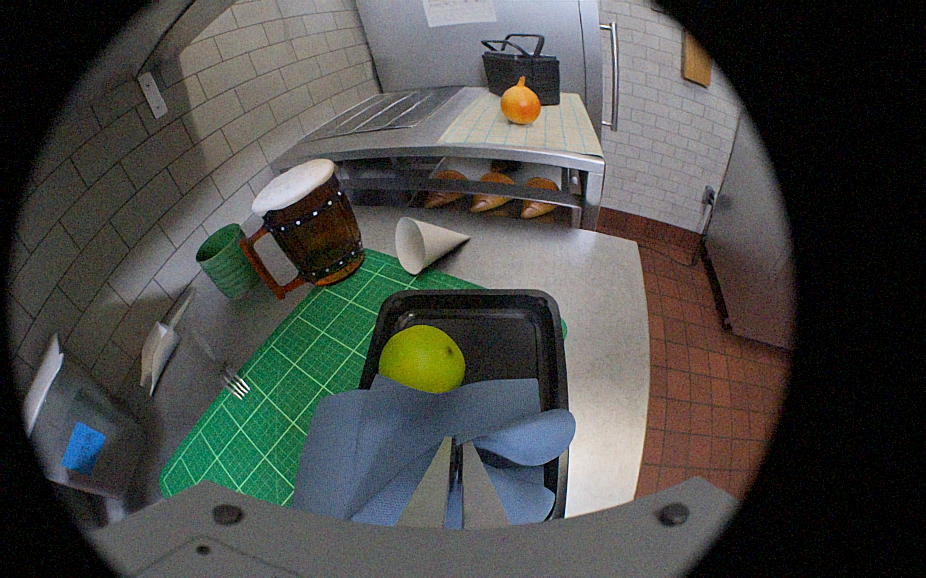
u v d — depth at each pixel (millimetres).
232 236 437
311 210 304
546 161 356
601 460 188
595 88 575
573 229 367
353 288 378
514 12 492
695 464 640
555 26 476
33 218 174
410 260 384
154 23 137
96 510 205
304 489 207
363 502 190
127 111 274
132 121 292
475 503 80
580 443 205
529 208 528
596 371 241
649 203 1289
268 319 384
